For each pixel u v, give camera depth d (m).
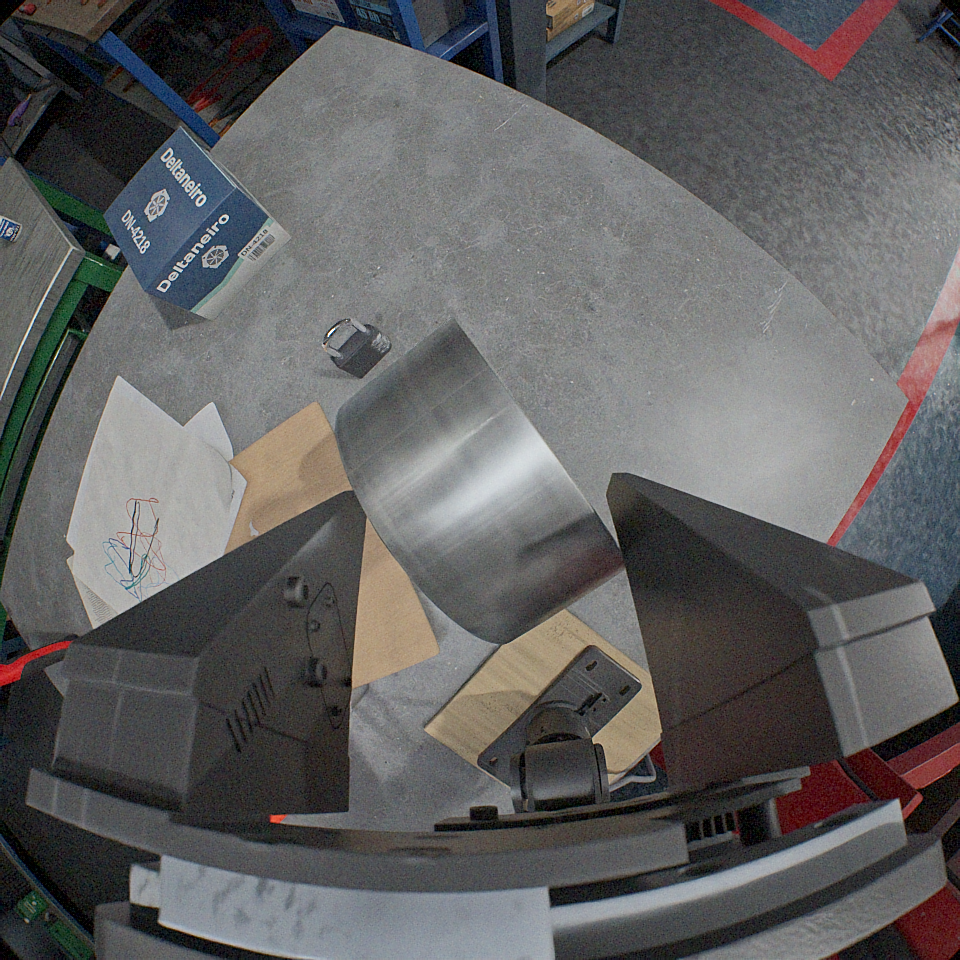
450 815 0.470
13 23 0.875
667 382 0.426
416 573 0.117
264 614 0.066
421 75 0.436
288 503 0.468
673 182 0.414
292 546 0.086
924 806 1.174
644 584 0.110
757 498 0.421
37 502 0.526
